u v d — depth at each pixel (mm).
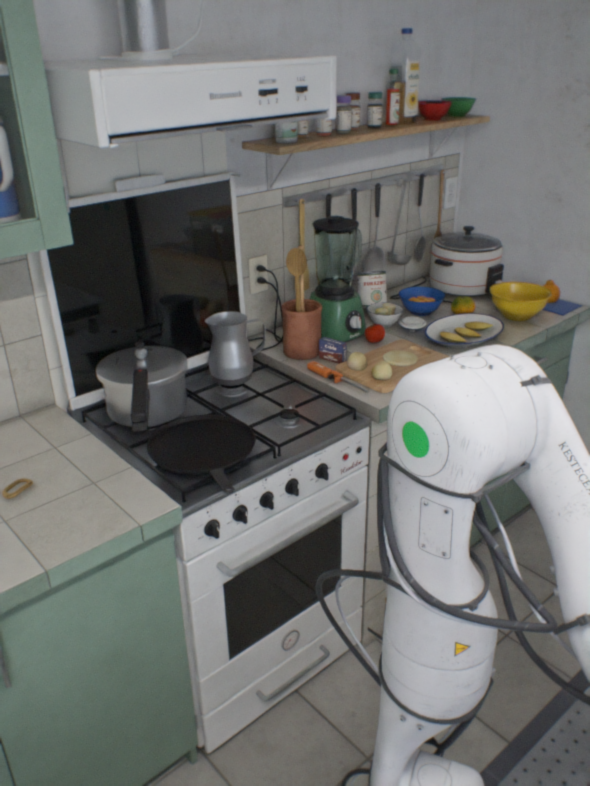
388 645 579
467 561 506
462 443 454
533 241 2590
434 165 2593
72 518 1452
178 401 1798
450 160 2644
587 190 2377
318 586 692
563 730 1123
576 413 2682
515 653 2253
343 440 1819
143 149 1814
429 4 2315
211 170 1970
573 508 475
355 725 2032
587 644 439
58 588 1398
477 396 456
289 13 1975
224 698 1861
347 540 1991
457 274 2512
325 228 2075
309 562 2191
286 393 2009
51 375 1861
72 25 1607
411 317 2306
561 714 1152
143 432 1829
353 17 2127
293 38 2012
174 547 1572
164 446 1687
